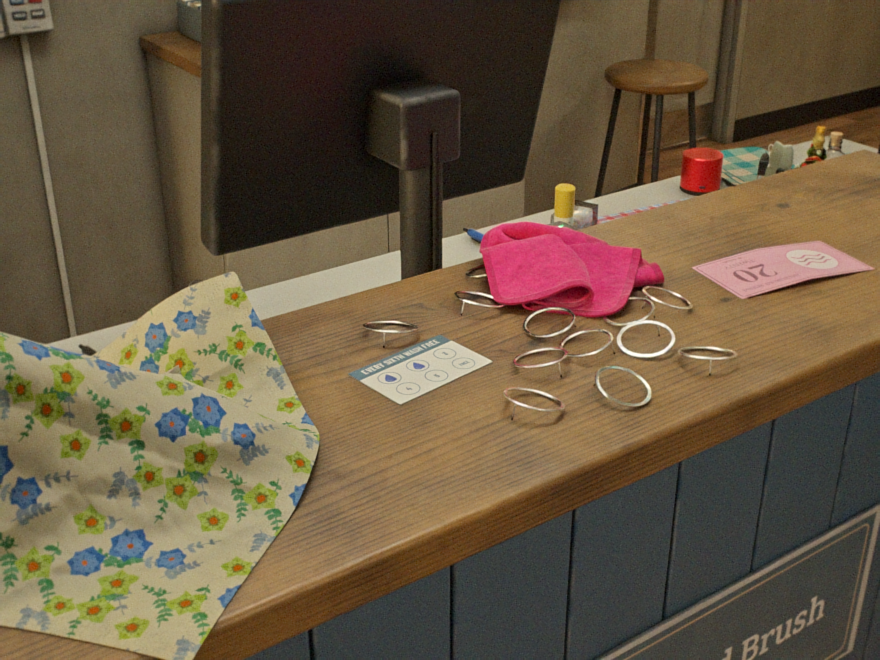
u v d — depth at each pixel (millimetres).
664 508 795
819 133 1421
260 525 599
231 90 843
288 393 717
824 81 5091
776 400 745
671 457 698
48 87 2593
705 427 708
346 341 794
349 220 994
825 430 886
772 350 782
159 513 592
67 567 563
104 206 2778
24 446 561
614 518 764
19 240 2685
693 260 925
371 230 2802
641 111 3754
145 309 2949
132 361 731
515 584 727
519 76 1011
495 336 801
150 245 2890
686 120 4765
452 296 862
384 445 673
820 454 896
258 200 921
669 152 4745
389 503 620
